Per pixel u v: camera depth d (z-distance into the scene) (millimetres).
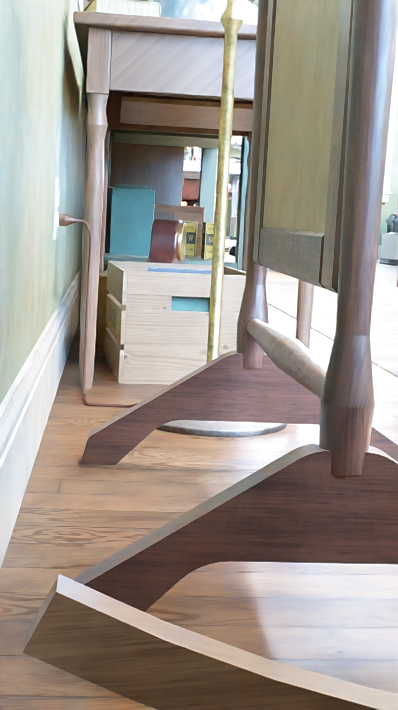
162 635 578
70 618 566
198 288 2089
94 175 1940
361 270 816
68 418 1711
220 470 1416
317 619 901
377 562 853
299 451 851
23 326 1297
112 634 570
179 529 833
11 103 1031
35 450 1421
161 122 2563
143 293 2070
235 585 975
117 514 1183
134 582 836
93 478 1336
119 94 2804
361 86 795
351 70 804
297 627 881
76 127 2705
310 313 2024
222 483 1347
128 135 3891
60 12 1775
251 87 1949
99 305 2530
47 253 1719
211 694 581
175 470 1402
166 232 2591
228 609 913
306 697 586
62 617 566
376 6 783
